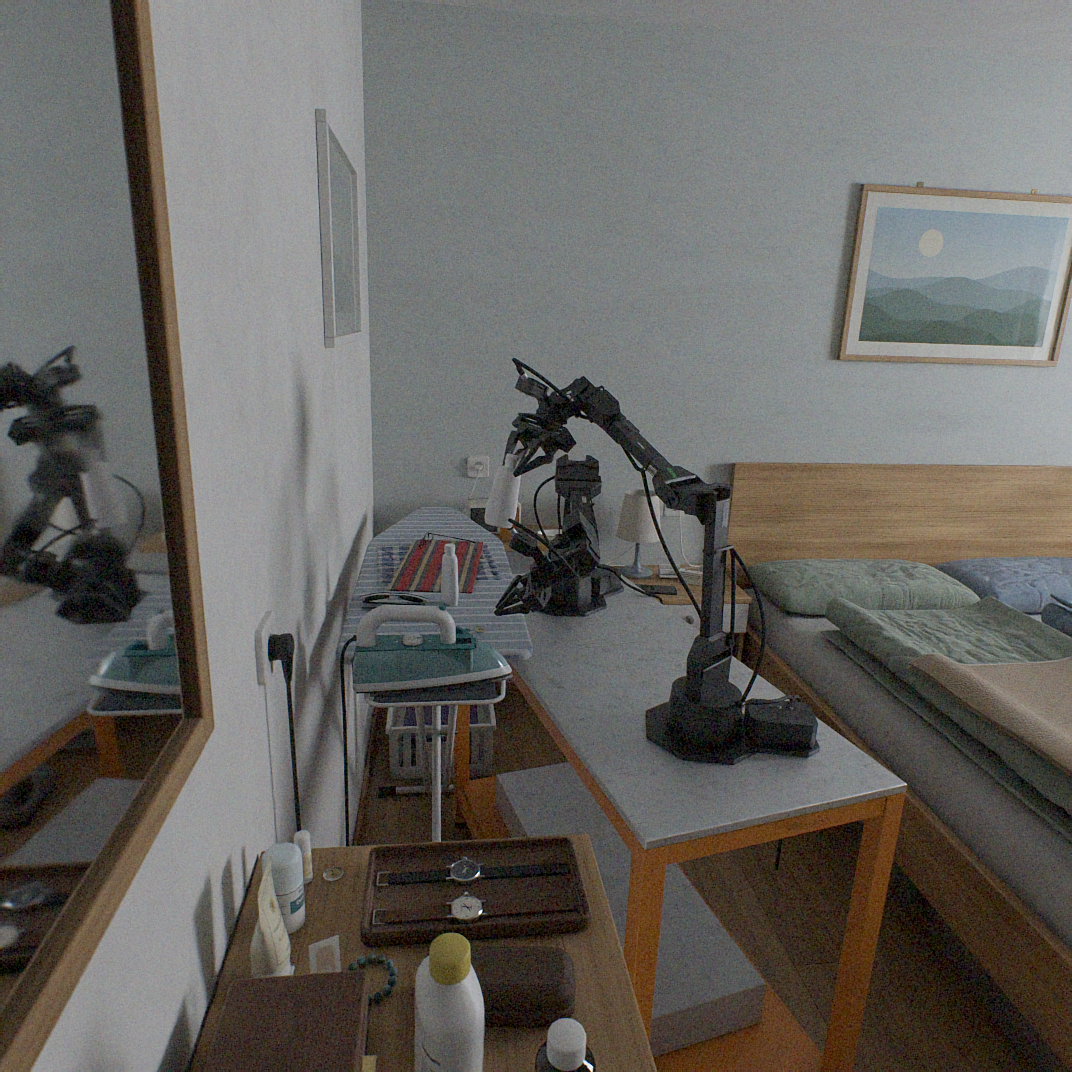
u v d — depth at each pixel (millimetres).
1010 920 1528
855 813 1218
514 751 2719
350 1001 714
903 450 3059
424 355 2723
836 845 2287
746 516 3003
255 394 1005
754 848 2261
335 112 1798
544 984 770
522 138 2569
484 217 2622
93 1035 531
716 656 1354
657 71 2565
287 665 1049
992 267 2889
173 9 694
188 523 666
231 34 890
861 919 1305
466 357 2743
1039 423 3103
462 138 2546
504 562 1987
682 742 1320
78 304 484
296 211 1299
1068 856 1530
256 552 1009
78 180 484
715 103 2615
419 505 2871
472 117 2532
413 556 1994
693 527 3036
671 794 1189
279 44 1160
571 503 1588
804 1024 1698
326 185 1536
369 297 2646
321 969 775
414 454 2815
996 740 1758
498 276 2681
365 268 2543
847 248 2809
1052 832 1599
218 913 833
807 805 1175
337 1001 714
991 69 2700
